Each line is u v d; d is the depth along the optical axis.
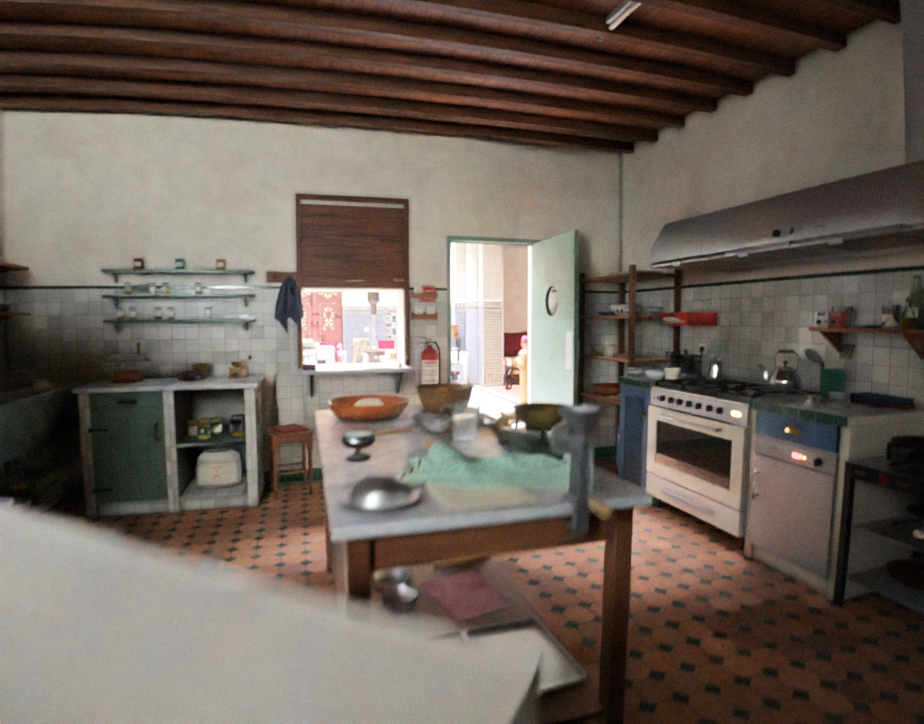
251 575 2.805
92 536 0.538
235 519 3.617
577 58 3.188
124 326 4.084
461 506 1.350
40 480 3.255
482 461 1.762
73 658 0.329
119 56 3.140
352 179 4.481
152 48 3.096
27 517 0.585
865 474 2.276
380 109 3.956
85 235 3.963
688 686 1.901
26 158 3.807
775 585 2.635
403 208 4.583
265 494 4.160
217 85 3.624
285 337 4.423
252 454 3.848
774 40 2.995
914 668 1.907
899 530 2.274
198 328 4.234
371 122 4.280
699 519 3.583
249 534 3.361
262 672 0.325
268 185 4.303
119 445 3.601
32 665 0.319
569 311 4.272
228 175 4.215
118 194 4.006
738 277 3.784
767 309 3.539
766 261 3.252
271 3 2.692
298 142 4.341
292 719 0.284
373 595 2.218
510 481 1.555
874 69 2.724
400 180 4.590
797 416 2.635
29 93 3.595
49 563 0.465
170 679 0.314
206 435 3.889
